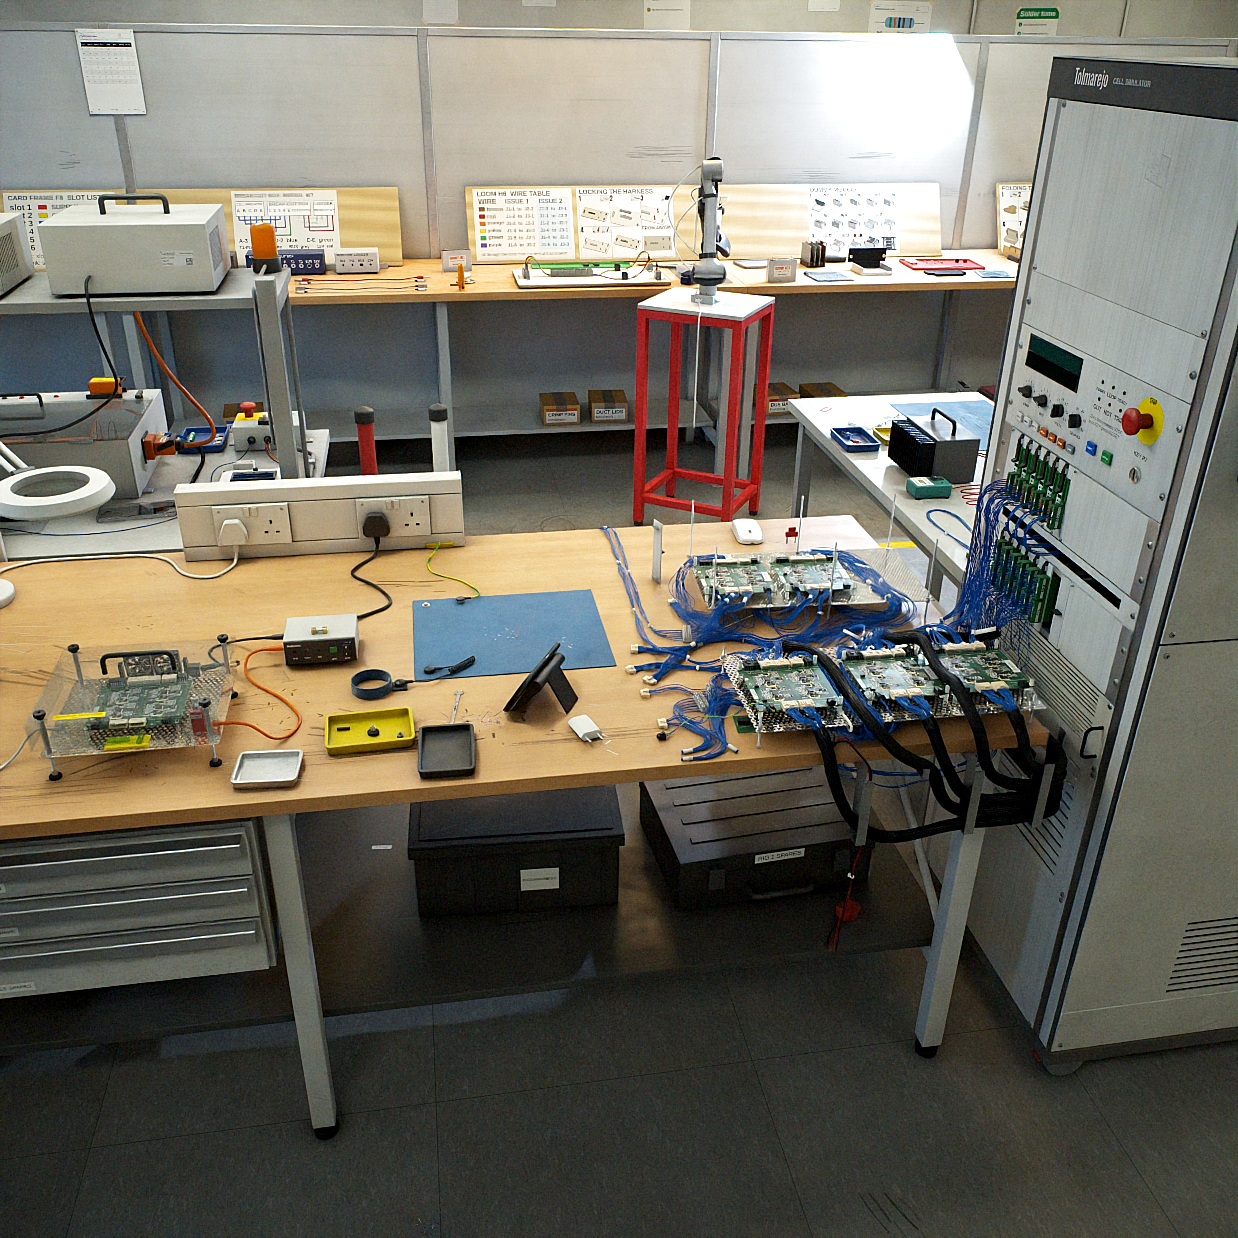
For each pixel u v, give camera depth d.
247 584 2.226
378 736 1.757
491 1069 2.185
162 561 2.313
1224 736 1.786
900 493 2.704
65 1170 1.982
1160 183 1.601
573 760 1.713
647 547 2.408
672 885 2.203
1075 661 1.897
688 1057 2.217
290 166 4.675
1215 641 1.700
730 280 4.599
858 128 4.988
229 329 4.928
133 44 4.380
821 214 5.046
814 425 3.156
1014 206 5.188
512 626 2.083
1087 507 1.832
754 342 4.665
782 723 1.748
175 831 1.666
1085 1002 2.029
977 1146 2.050
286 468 2.343
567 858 2.138
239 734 1.762
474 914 2.175
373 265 4.599
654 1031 2.273
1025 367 1.990
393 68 4.574
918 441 2.708
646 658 1.989
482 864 2.121
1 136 4.452
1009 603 2.013
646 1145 2.042
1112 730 1.810
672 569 2.313
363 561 2.312
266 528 2.299
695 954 2.090
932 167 5.120
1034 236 1.939
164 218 2.203
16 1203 1.926
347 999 1.983
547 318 5.139
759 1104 2.123
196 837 1.656
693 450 5.346
